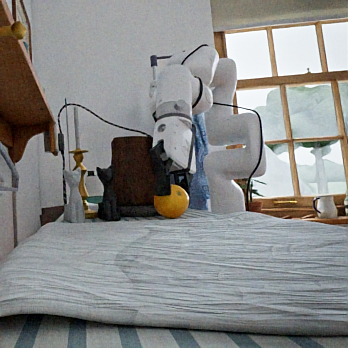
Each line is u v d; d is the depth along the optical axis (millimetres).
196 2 1844
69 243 363
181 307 153
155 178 625
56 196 1797
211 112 1038
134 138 703
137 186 680
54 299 155
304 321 132
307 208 1752
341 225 1650
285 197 1795
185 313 145
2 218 965
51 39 1901
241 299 160
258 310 145
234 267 228
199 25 1828
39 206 1749
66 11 1911
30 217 1447
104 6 1892
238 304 154
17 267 244
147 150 700
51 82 1872
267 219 484
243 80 1879
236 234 375
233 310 147
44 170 1819
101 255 291
